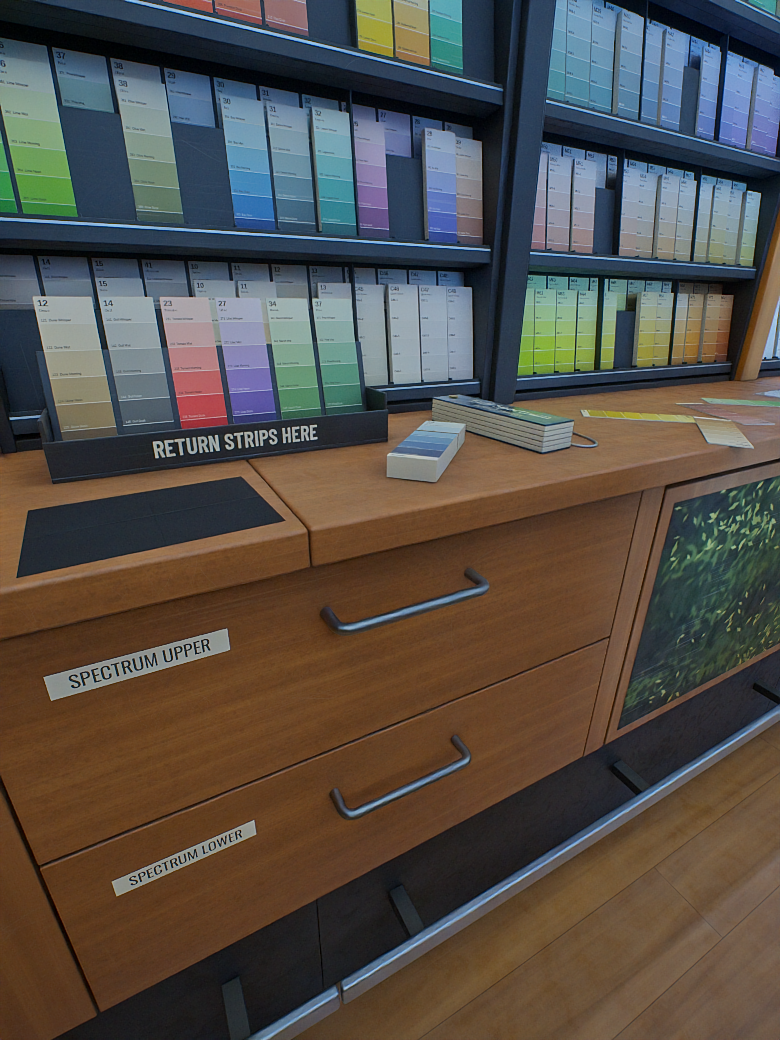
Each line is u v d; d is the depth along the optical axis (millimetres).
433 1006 720
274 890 554
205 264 647
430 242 714
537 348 897
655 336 1029
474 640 564
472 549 512
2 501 427
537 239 817
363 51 591
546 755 733
